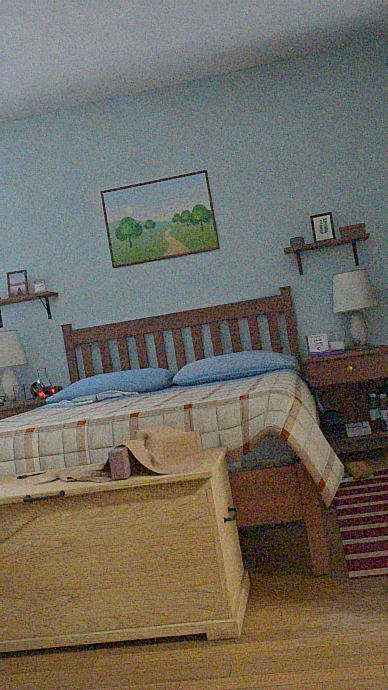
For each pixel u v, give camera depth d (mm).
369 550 2310
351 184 4089
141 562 1854
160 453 1952
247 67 4159
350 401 4098
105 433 2289
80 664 1802
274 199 4162
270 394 2219
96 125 4325
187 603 1837
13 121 4409
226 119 4197
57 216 4377
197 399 2647
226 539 1922
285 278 4161
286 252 4055
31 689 1705
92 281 4350
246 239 4193
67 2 3083
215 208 4219
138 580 1857
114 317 4333
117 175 4310
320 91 4106
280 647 1714
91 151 4333
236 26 3590
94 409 3033
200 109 4220
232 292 4213
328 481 2135
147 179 4281
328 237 4022
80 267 4360
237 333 4170
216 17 3455
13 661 1889
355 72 4072
